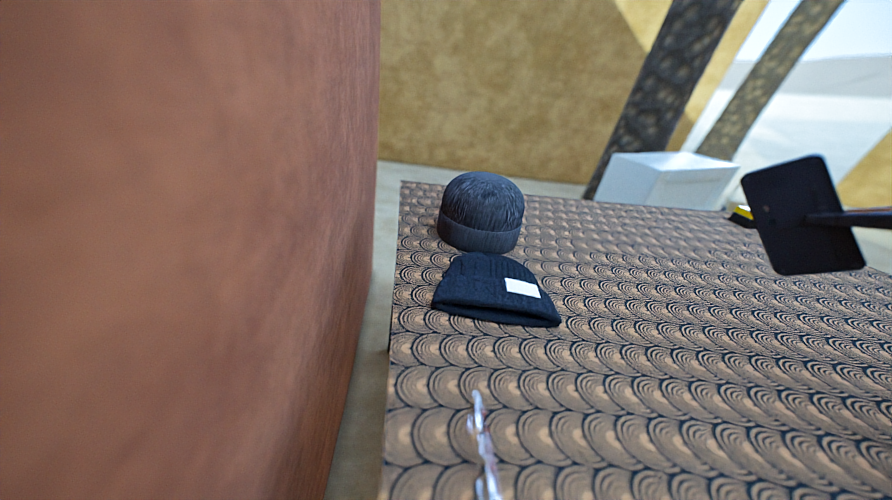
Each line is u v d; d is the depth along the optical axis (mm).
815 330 774
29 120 152
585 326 659
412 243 831
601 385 542
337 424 1180
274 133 374
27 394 162
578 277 811
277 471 531
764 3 3663
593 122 4030
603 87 3857
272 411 463
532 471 416
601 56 3710
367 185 1359
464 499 381
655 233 1117
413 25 3436
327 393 886
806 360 684
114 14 186
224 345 309
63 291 168
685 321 726
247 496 424
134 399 217
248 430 392
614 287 797
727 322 747
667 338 669
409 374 501
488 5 3411
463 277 665
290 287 471
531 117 3939
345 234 903
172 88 222
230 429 347
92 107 174
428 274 727
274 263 402
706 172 2343
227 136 282
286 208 426
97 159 177
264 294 383
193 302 256
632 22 3598
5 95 145
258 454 436
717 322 741
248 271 337
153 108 208
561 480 414
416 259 771
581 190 4205
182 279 241
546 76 3748
